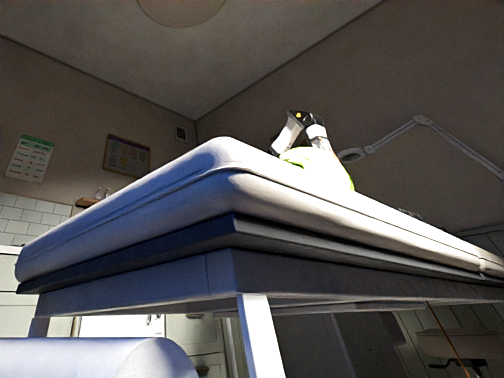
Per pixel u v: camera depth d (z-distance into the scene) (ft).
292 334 2.004
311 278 1.085
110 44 9.276
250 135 9.990
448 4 6.922
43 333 1.752
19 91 8.054
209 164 0.905
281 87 9.884
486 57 5.893
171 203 0.971
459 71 6.142
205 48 9.559
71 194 7.222
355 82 7.865
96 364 0.698
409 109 6.551
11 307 3.972
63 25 8.630
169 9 8.088
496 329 4.306
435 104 6.208
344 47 8.647
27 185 6.672
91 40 9.119
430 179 5.705
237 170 0.861
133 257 1.081
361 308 1.646
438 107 6.141
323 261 1.222
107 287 1.312
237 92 11.462
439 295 1.854
